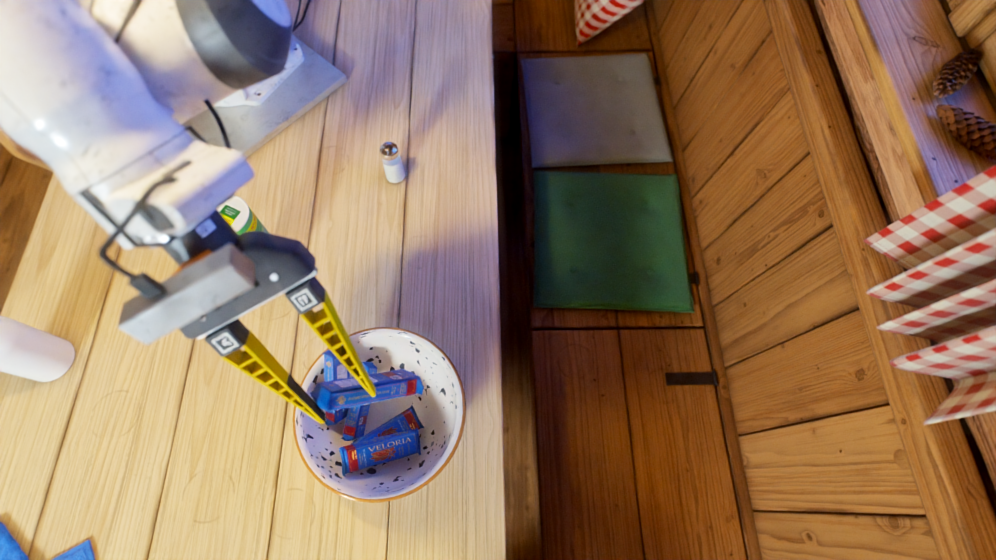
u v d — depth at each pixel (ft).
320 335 1.484
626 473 3.382
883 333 2.292
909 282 1.736
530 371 4.898
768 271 3.188
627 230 3.964
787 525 2.955
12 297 2.842
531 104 4.479
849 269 2.497
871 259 2.370
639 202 4.091
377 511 2.402
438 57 3.489
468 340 2.718
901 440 2.208
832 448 2.646
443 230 2.973
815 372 2.776
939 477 2.026
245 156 3.165
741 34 3.546
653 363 3.664
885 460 2.343
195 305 1.124
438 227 2.981
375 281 2.854
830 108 2.704
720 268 3.720
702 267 3.948
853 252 2.469
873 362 2.419
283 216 3.022
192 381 2.649
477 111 3.305
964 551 1.929
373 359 2.550
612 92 4.490
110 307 2.813
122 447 2.526
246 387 2.634
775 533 3.053
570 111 4.422
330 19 3.640
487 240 2.945
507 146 6.260
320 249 2.935
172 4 1.124
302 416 2.285
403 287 2.838
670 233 3.948
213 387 2.636
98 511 2.416
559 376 3.636
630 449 3.442
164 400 2.613
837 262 2.649
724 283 3.664
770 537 3.096
